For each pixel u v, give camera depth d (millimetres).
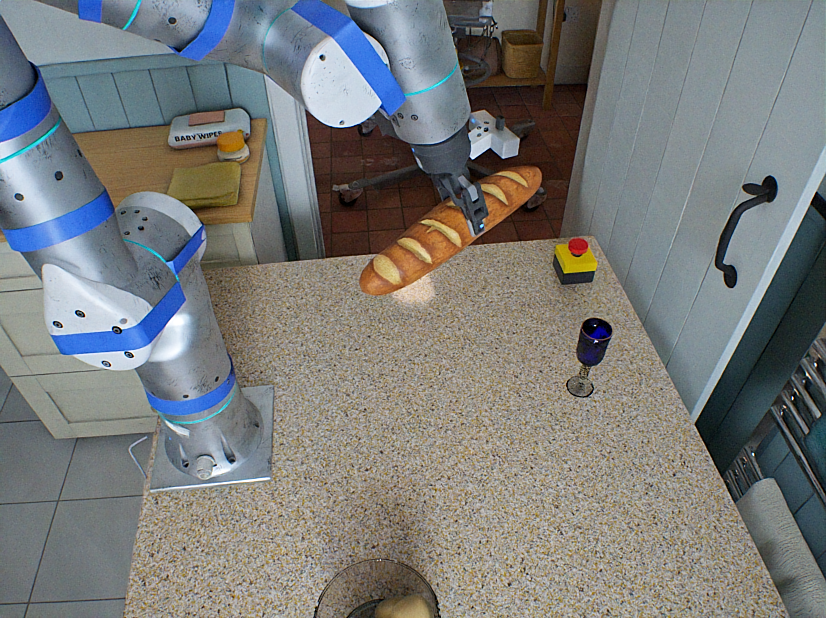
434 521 884
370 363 1099
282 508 898
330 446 975
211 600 800
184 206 731
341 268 1284
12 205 523
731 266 1047
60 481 1745
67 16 1343
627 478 930
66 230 553
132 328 615
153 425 1765
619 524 876
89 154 1445
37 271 585
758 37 907
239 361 1103
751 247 986
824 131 790
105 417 1729
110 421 1732
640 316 1450
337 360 1104
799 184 853
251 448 949
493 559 842
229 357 896
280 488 922
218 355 822
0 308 1388
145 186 1339
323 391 1054
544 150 3074
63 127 540
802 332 1058
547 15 3342
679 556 839
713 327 1126
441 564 838
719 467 1373
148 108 1518
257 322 1173
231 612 789
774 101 890
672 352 1304
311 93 597
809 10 790
